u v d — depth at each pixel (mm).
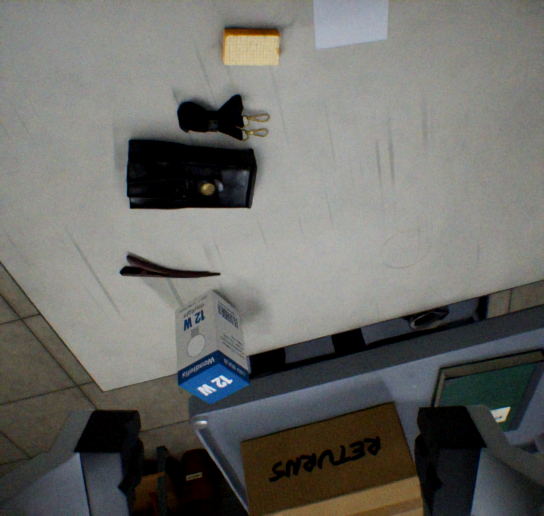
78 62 517
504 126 636
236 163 583
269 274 746
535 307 841
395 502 902
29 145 567
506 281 829
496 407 962
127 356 820
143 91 546
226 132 570
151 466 2604
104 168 599
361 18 526
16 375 2010
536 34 563
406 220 715
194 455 2524
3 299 1746
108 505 119
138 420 131
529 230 761
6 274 1678
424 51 559
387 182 668
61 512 112
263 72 551
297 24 523
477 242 762
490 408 961
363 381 882
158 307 758
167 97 554
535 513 105
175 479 2726
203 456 2525
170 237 678
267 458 924
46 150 574
